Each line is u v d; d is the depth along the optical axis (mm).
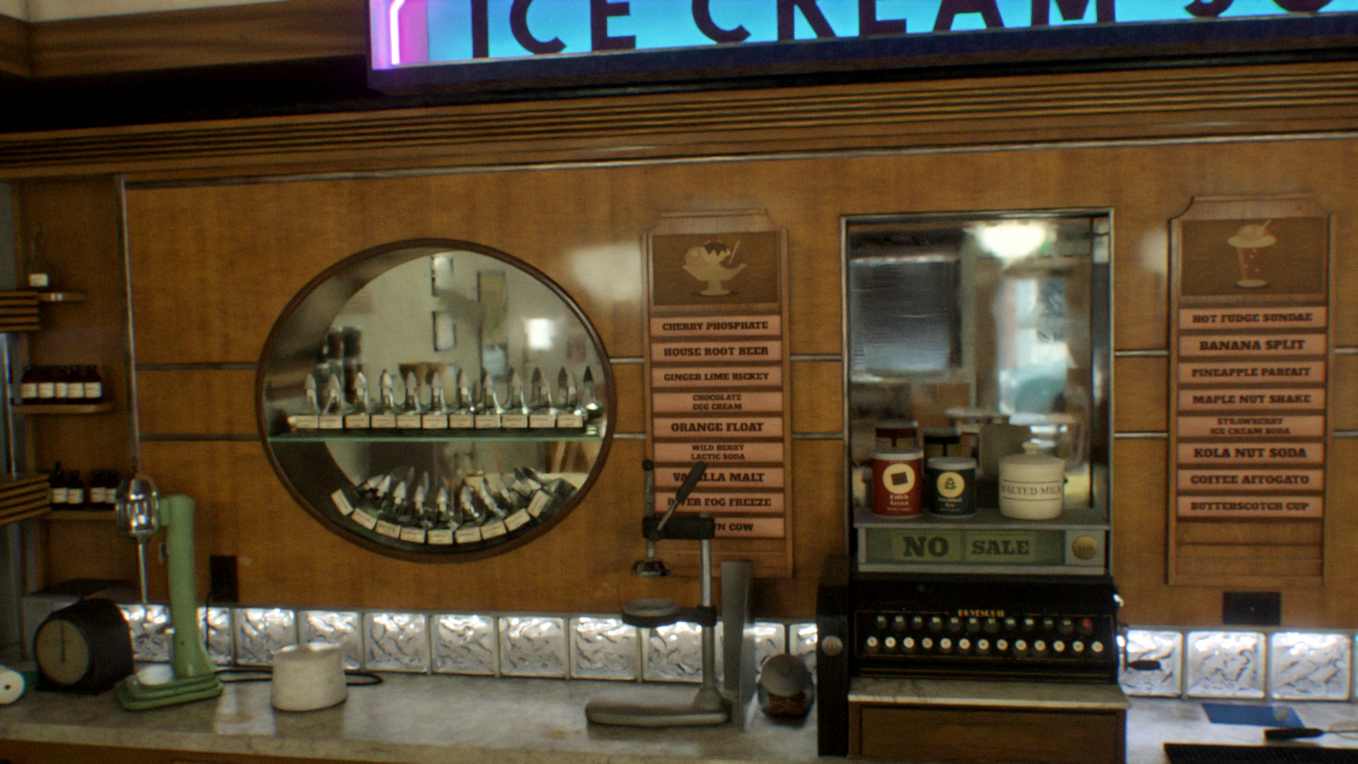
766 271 2610
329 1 2538
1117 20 2248
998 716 2201
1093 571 2324
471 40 2472
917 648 2311
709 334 2638
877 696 2235
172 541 2709
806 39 2242
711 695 2492
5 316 2839
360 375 2857
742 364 2626
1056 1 2166
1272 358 2433
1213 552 2493
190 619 2731
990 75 2619
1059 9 2166
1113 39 2143
